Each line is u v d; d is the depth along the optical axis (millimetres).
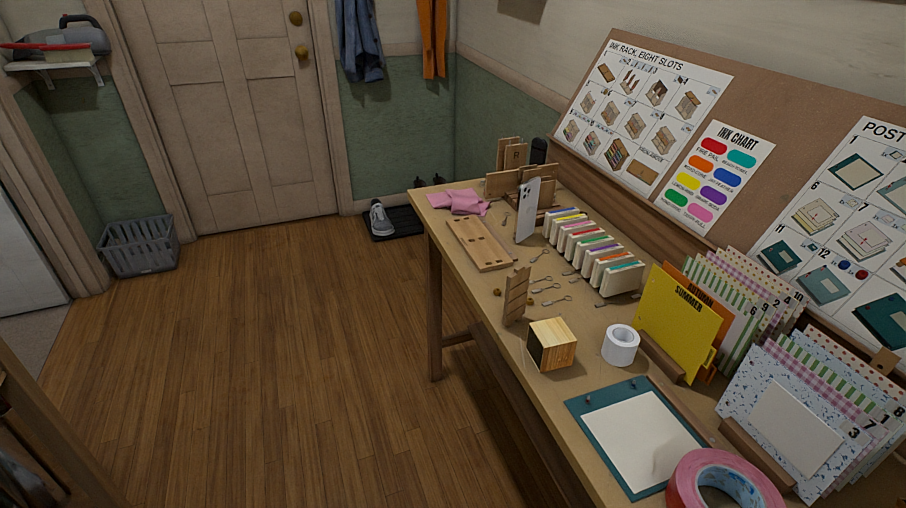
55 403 1660
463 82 2469
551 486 1440
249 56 2180
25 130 1765
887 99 768
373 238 2543
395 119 2572
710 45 1054
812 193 793
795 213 807
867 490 635
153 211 2377
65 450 1048
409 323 2028
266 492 1412
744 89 932
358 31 2113
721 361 788
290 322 2023
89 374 1773
